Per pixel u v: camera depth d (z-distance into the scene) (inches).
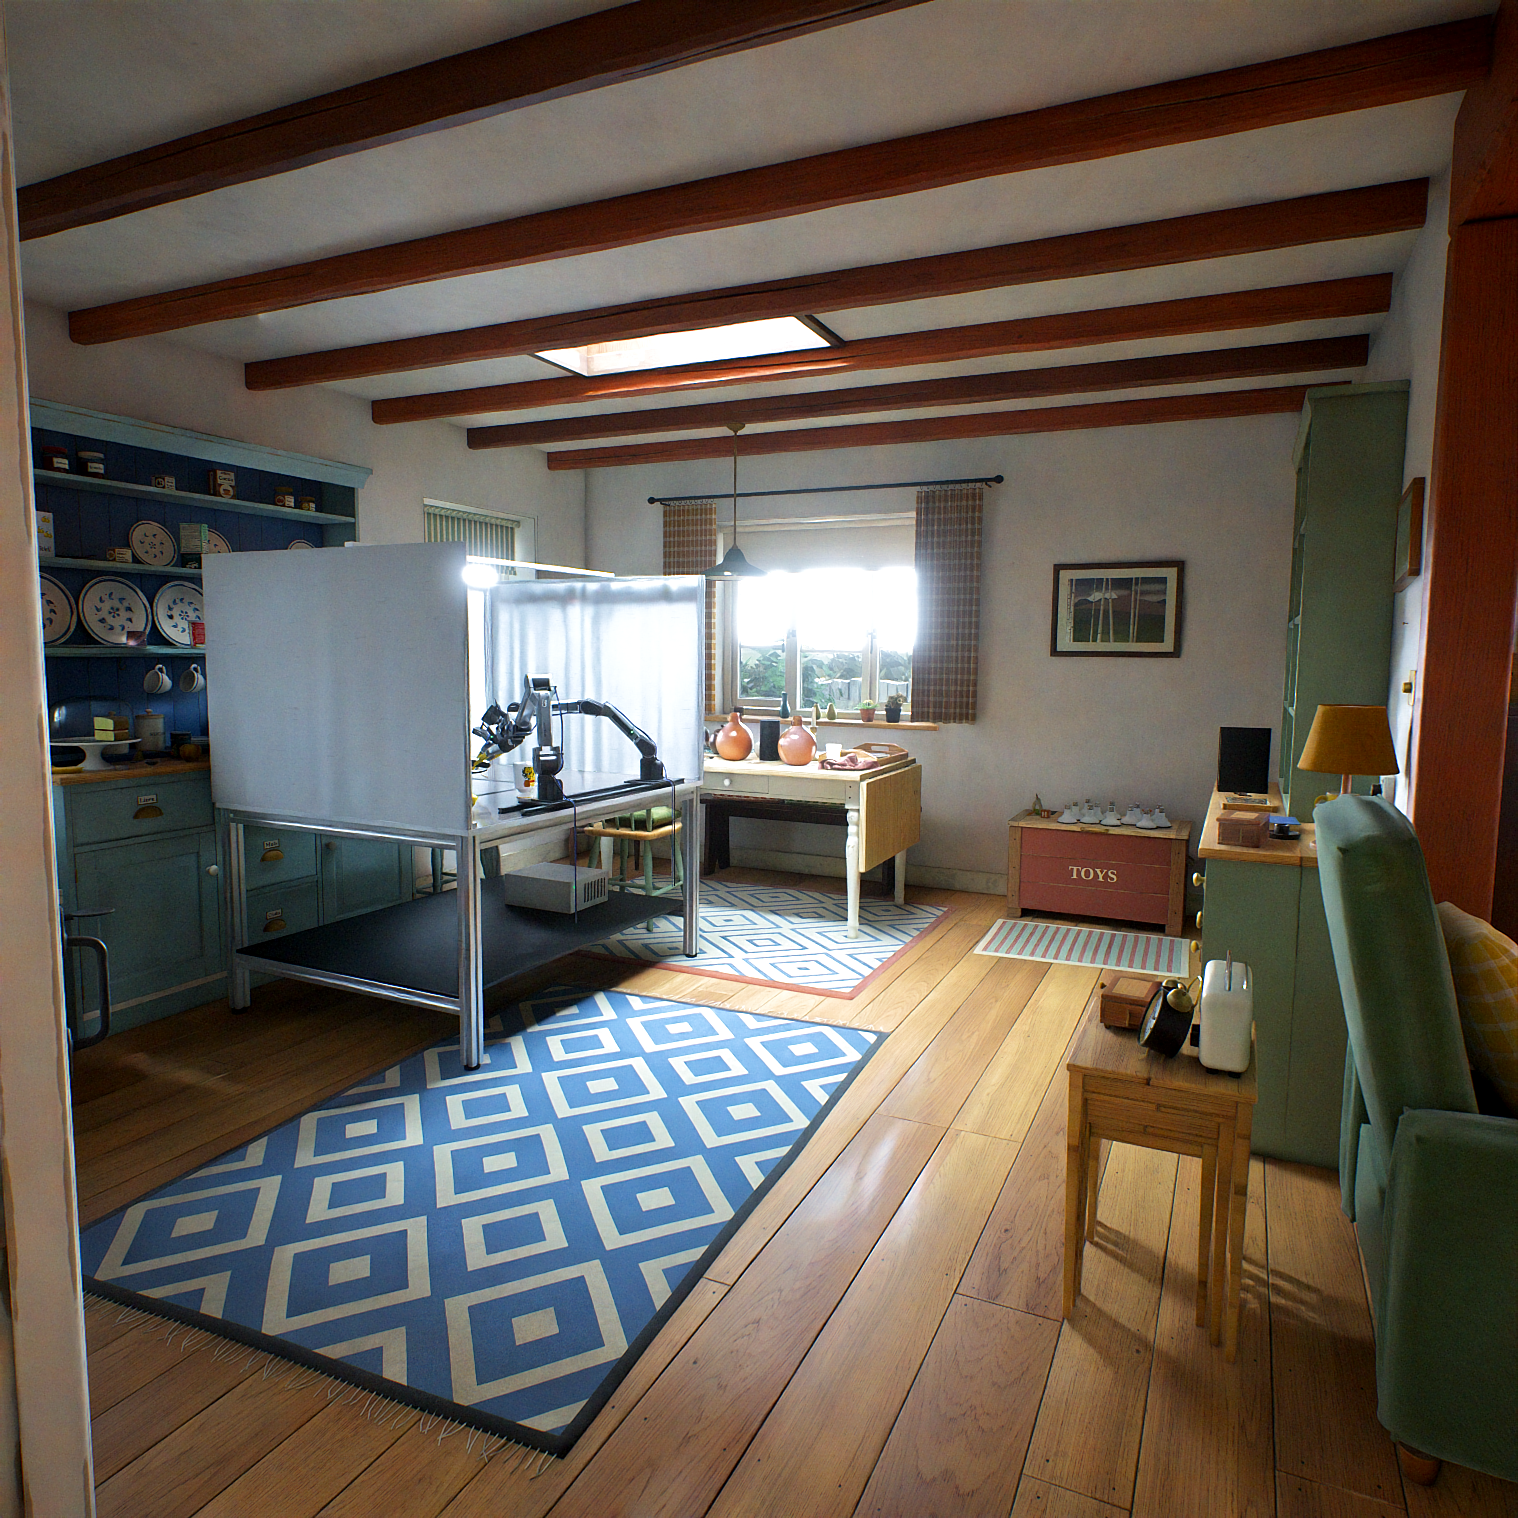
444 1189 96.40
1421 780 89.10
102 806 131.27
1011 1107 115.53
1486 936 66.42
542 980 158.24
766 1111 113.49
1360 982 65.57
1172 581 197.81
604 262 121.62
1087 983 159.36
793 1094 117.92
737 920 193.70
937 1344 75.82
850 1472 63.92
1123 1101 76.86
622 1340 75.59
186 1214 91.75
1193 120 81.52
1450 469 86.28
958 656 213.11
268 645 131.78
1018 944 179.63
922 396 173.02
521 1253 86.33
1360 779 117.50
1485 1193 59.23
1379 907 64.54
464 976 122.75
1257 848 103.88
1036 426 191.99
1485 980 66.12
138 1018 137.09
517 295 133.14
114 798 132.62
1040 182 99.64
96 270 125.58
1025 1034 137.74
